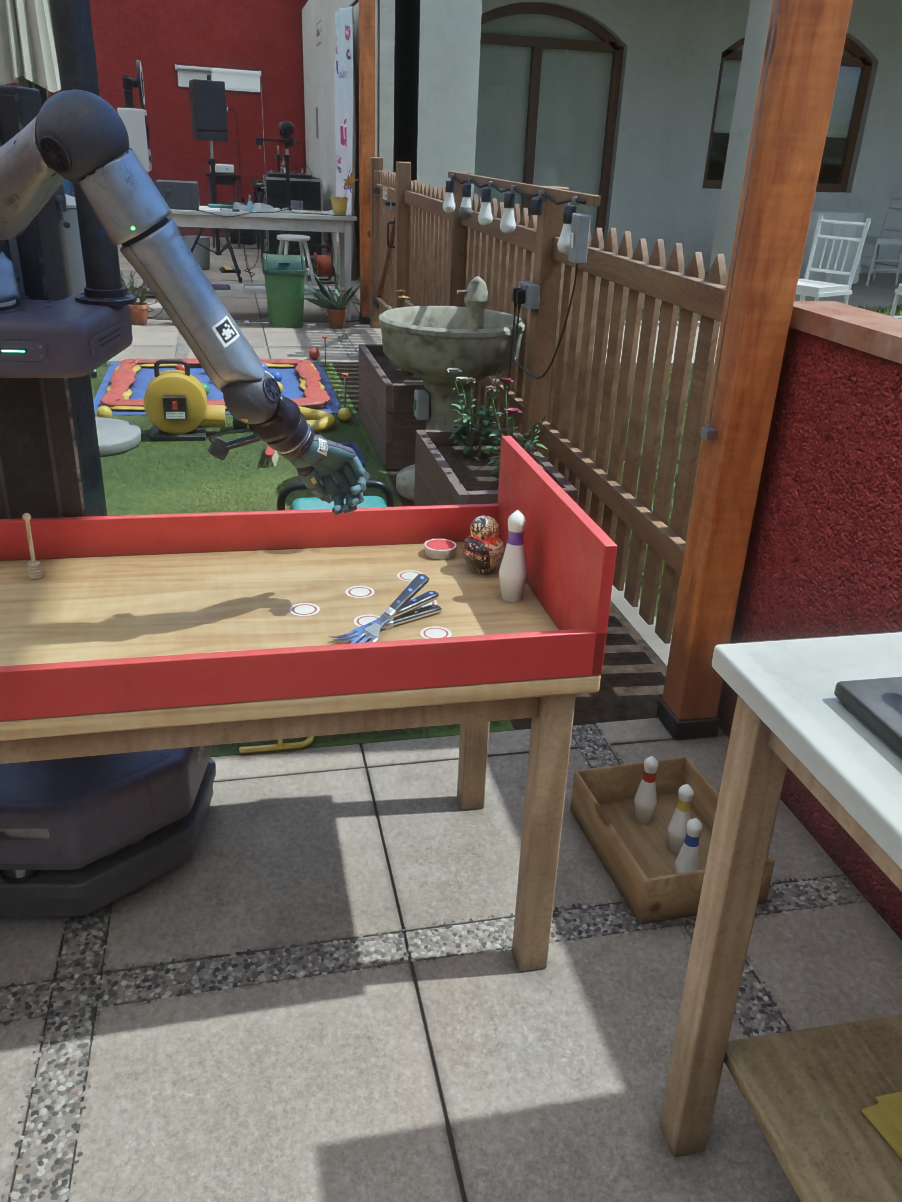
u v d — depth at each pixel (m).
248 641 1.427
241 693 1.266
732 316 1.943
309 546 1.761
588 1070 1.471
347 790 2.067
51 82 3.508
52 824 1.572
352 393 5.335
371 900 1.772
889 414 1.696
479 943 1.691
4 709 1.203
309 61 11.443
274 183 9.774
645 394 2.677
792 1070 1.275
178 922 1.705
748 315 1.894
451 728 2.306
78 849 1.601
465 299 3.578
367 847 1.904
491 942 1.695
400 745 2.231
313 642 1.433
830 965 1.686
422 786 2.093
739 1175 1.336
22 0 3.411
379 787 2.083
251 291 7.227
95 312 1.445
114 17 11.629
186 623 1.471
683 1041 1.293
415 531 1.794
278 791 2.054
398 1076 1.446
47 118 1.100
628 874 1.775
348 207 7.933
